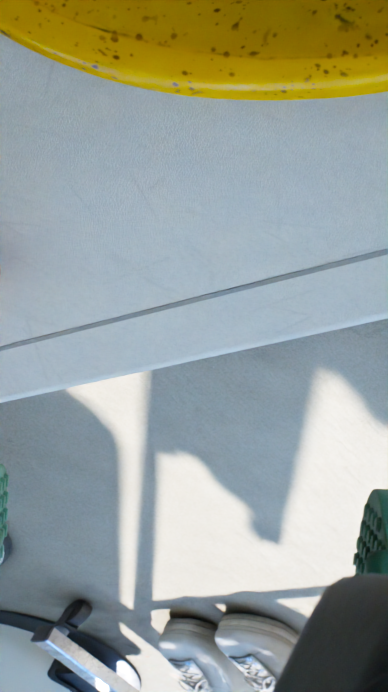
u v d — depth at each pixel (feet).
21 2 1.267
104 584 7.481
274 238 1.565
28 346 1.868
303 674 0.300
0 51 1.462
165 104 1.454
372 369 5.401
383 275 1.561
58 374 1.900
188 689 7.527
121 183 1.567
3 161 1.595
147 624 7.709
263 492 6.314
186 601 7.361
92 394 6.094
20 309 1.808
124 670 8.206
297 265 1.589
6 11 1.276
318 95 1.260
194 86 1.280
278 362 5.537
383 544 0.746
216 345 1.748
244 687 7.588
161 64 1.268
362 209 1.490
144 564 7.175
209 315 1.706
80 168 1.567
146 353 1.804
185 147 1.494
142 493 6.627
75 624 7.616
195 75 1.266
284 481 6.194
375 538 0.767
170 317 1.731
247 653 7.143
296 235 1.551
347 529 6.354
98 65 1.292
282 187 1.499
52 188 1.607
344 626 0.290
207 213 1.565
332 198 1.490
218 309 1.692
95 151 1.539
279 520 6.462
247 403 5.814
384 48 1.196
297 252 1.572
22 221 1.669
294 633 7.249
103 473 6.587
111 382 5.980
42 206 1.637
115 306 1.746
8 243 1.709
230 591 7.136
